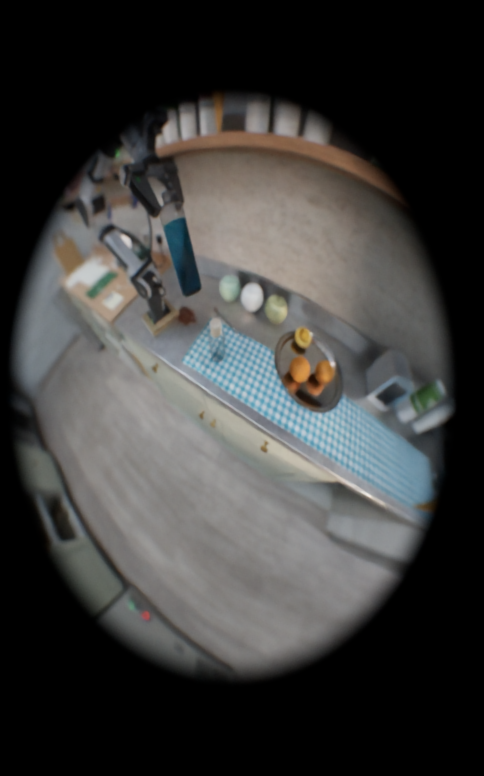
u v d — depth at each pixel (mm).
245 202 425
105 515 932
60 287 926
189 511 1026
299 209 363
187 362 493
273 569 865
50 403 1293
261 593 794
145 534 922
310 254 438
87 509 923
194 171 405
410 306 317
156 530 945
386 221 243
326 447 388
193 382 472
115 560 803
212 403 547
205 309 609
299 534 964
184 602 747
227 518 1019
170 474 1131
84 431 1206
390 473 344
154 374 857
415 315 318
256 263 572
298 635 642
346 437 399
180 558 879
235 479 1141
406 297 313
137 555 849
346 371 506
